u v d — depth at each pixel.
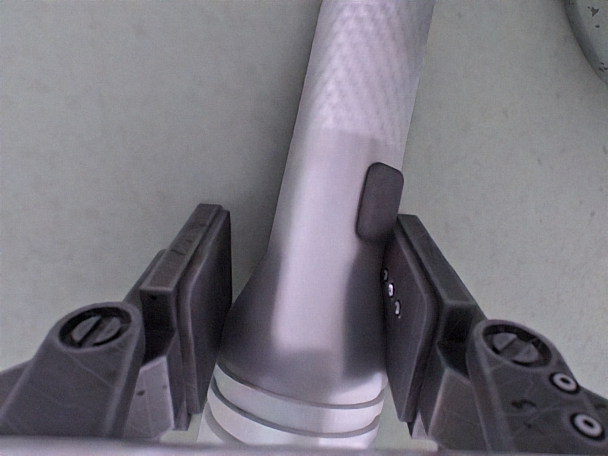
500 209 0.143
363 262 0.089
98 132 0.100
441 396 0.061
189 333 0.065
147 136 0.104
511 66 0.139
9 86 0.094
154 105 0.104
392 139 0.091
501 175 0.142
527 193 0.147
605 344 0.167
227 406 0.083
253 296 0.089
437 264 0.072
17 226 0.097
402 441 0.138
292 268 0.087
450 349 0.063
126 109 0.102
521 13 0.139
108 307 0.059
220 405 0.085
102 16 0.098
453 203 0.137
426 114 0.130
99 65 0.099
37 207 0.098
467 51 0.133
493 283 0.145
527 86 0.142
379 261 0.094
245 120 0.112
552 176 0.150
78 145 0.099
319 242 0.086
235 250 0.114
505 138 0.141
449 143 0.134
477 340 0.057
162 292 0.060
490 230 0.143
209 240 0.078
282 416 0.079
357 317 0.084
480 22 0.134
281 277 0.087
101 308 0.059
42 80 0.096
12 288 0.097
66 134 0.098
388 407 0.135
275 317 0.083
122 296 0.106
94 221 0.102
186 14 0.104
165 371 0.059
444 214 0.136
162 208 0.107
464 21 0.132
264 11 0.111
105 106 0.100
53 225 0.099
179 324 0.064
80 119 0.099
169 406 0.062
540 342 0.058
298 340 0.079
